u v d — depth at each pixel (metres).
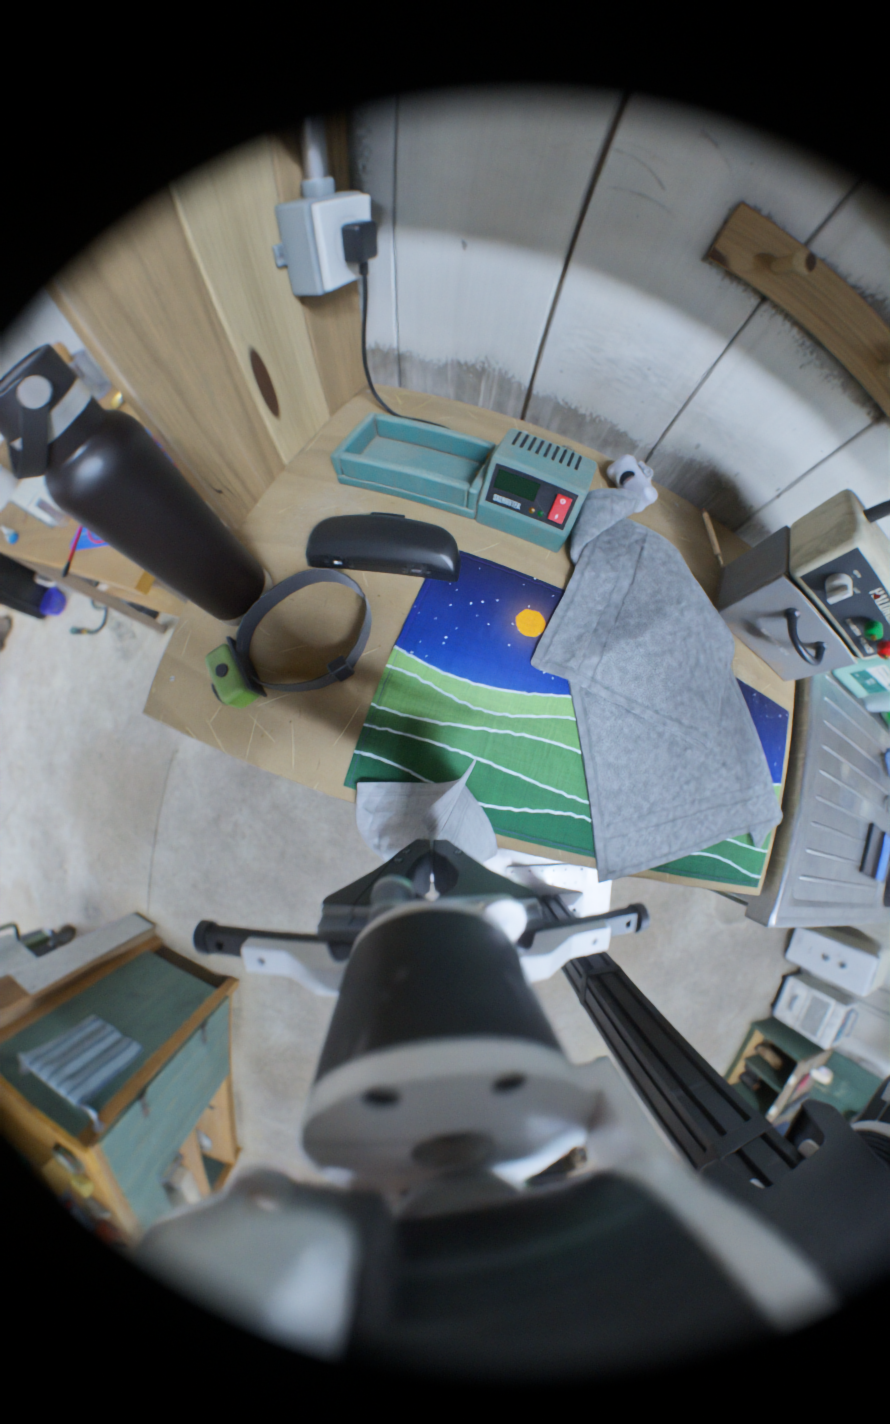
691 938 1.314
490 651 0.304
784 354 0.150
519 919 0.092
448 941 0.066
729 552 0.406
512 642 0.310
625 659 0.312
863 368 0.110
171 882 0.835
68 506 0.059
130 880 0.774
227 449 0.181
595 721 0.317
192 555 0.151
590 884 0.730
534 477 0.260
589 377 0.264
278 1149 0.710
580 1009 1.163
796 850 0.362
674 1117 0.165
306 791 1.018
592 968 0.402
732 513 0.386
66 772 0.709
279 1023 0.872
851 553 0.189
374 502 0.292
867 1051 0.817
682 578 0.308
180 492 0.117
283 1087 0.812
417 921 0.073
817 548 0.217
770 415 0.222
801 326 0.114
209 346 0.095
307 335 0.164
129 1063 0.279
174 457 0.139
